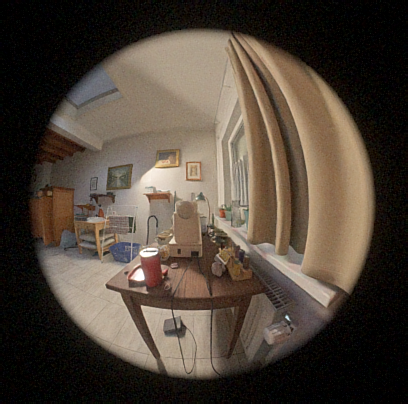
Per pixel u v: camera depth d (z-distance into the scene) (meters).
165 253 0.401
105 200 1.607
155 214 1.654
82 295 0.460
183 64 0.575
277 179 0.215
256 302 0.275
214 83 0.811
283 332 0.116
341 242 0.077
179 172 1.678
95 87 0.656
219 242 0.537
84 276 0.684
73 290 0.456
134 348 0.253
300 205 0.193
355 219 0.063
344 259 0.068
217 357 0.259
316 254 0.105
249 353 0.200
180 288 0.240
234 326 0.247
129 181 1.608
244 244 0.679
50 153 1.116
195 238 0.426
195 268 0.348
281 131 0.245
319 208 0.109
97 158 1.598
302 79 0.089
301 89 0.096
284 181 0.201
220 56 0.493
